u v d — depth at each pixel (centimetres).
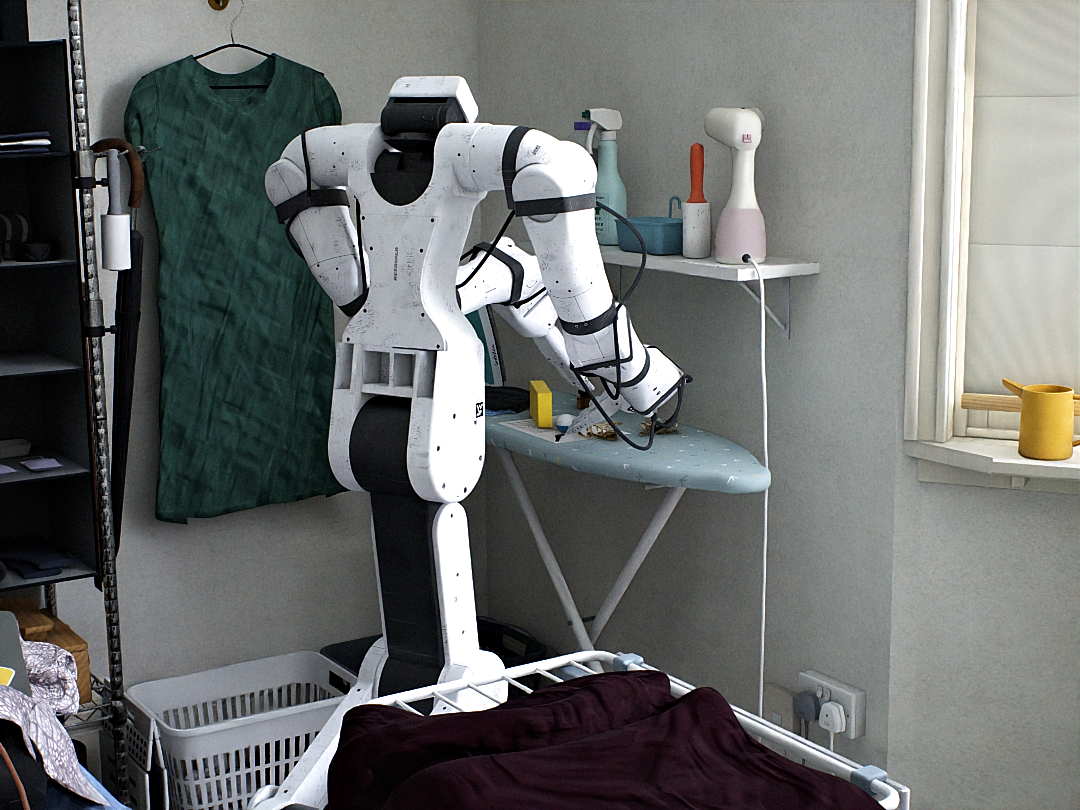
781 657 320.7
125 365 320.9
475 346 256.4
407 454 250.6
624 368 261.9
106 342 353.9
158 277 348.9
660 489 348.4
